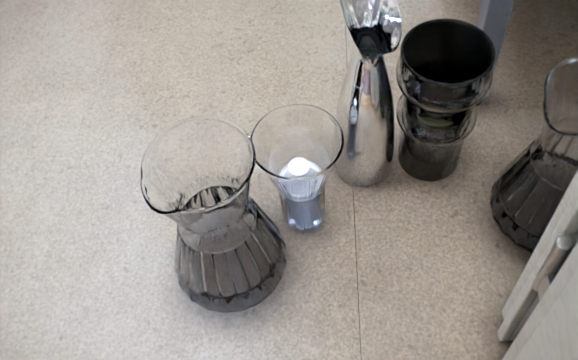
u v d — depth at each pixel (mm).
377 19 749
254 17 1168
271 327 823
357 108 809
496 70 1049
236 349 809
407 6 1154
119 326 839
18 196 974
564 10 1118
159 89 1081
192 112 1046
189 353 811
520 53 1067
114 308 854
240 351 807
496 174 932
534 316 588
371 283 848
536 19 1111
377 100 798
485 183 925
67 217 945
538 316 576
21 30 1195
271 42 1127
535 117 987
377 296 836
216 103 1053
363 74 770
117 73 1111
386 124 838
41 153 1019
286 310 835
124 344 824
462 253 863
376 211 911
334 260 871
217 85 1076
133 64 1121
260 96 1055
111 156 1005
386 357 789
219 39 1141
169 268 883
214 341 817
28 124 1057
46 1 1239
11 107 1083
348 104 814
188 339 822
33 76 1122
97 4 1223
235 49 1123
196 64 1109
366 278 852
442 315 815
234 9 1185
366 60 750
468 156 954
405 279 847
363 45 785
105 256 902
